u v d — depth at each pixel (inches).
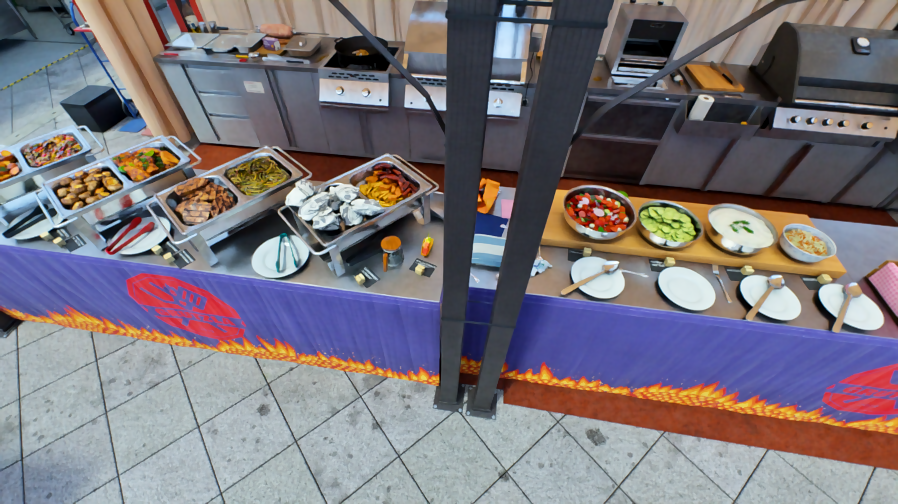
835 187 123.24
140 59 126.38
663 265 66.47
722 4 118.21
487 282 63.91
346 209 62.77
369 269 65.61
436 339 70.00
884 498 72.35
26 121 164.92
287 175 69.62
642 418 82.37
